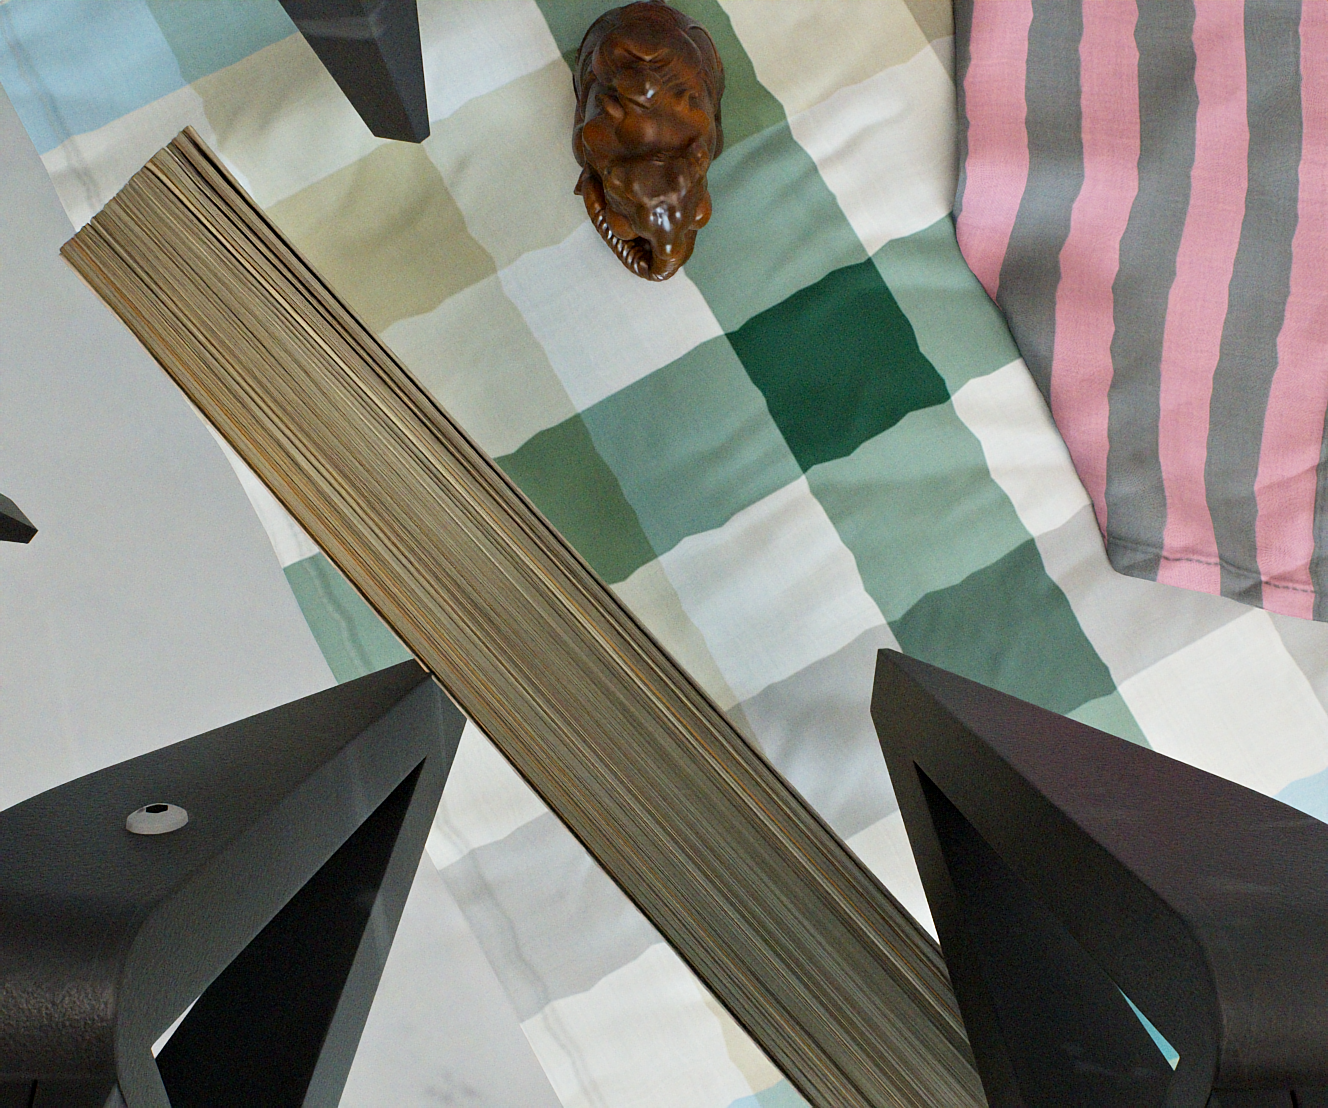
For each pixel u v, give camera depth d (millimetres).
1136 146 309
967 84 311
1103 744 106
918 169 321
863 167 321
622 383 316
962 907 116
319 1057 103
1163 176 310
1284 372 312
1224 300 314
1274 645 307
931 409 313
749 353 316
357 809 108
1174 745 305
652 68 285
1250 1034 69
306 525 132
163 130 322
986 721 113
